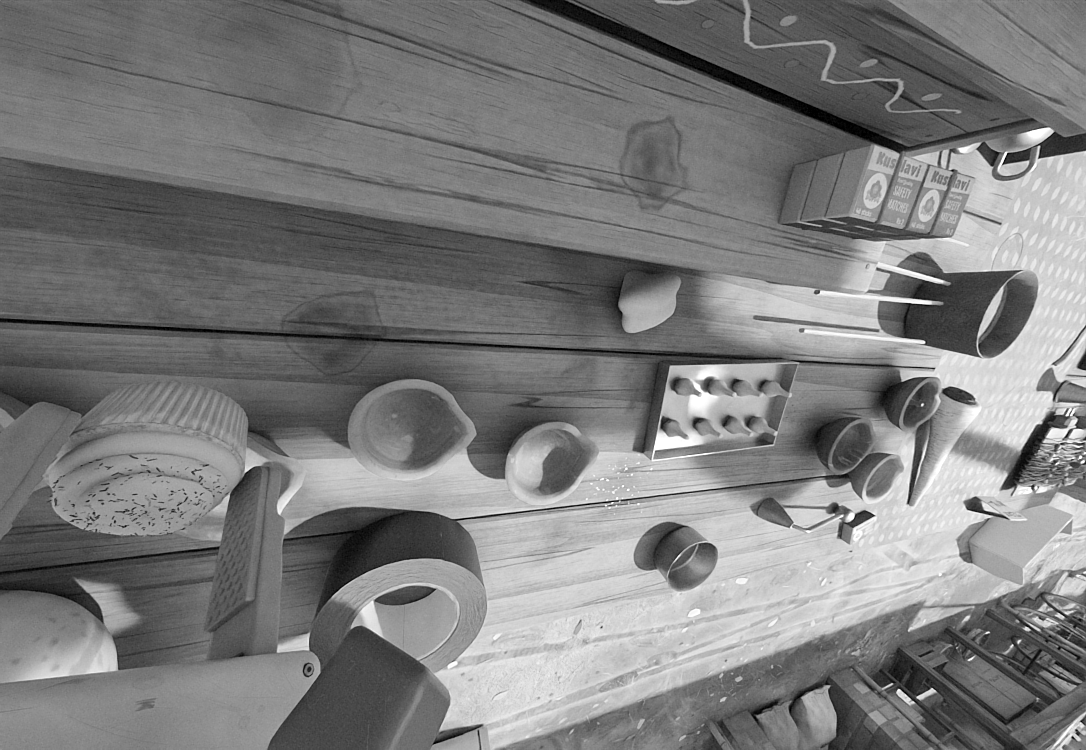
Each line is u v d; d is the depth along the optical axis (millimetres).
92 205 178
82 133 121
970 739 4016
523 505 324
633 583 410
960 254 422
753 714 2647
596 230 190
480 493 305
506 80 156
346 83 139
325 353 233
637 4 150
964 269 434
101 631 213
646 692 2057
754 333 352
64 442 114
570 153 174
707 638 2096
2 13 108
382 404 241
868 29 148
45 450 109
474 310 256
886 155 184
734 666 2315
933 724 4172
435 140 154
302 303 220
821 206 202
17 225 172
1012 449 649
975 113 196
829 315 380
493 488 308
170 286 198
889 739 2528
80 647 194
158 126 126
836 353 403
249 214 199
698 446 371
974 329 367
